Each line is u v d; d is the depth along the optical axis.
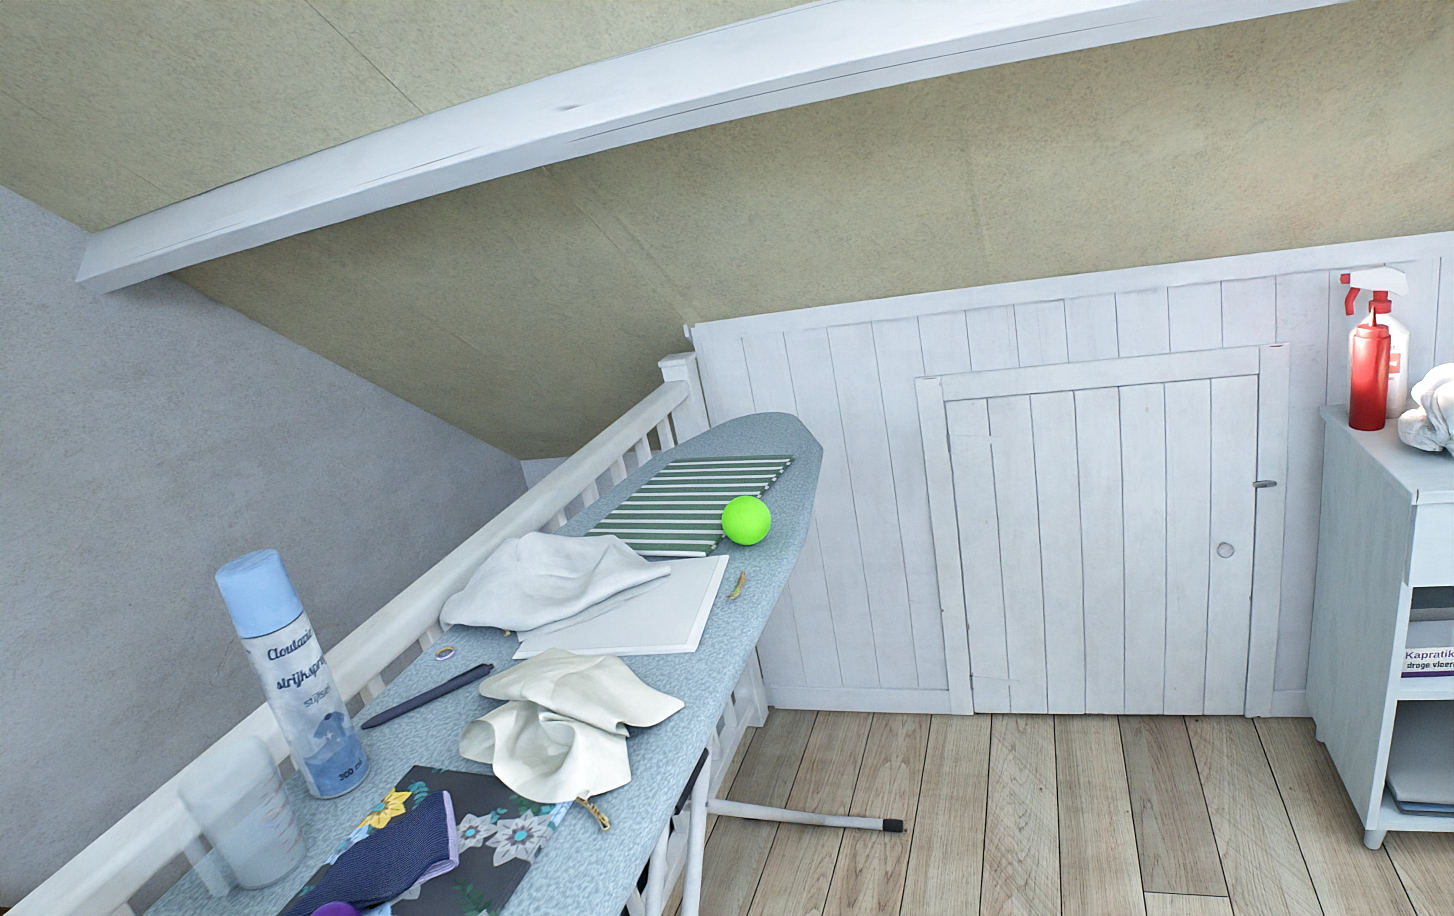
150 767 1.566
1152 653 1.705
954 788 1.707
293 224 1.291
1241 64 0.974
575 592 0.940
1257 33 0.924
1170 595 1.646
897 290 1.613
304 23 1.014
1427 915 1.165
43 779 1.372
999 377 1.616
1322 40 0.920
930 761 1.802
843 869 1.566
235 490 1.823
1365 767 1.271
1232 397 1.470
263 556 0.643
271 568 0.631
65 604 1.445
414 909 0.538
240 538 1.825
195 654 1.690
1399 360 1.240
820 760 1.888
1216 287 1.427
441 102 1.159
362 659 0.868
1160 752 1.654
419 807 0.623
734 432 1.440
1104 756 1.685
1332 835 1.352
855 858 1.586
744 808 1.254
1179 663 1.691
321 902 0.552
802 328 1.723
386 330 1.924
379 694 0.836
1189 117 1.077
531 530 1.189
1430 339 1.325
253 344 1.897
